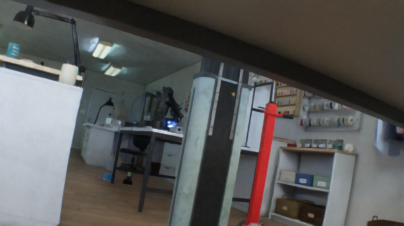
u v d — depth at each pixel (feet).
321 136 10.474
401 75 1.747
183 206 3.245
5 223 4.045
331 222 8.189
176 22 1.618
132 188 12.076
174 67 24.927
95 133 17.562
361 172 8.557
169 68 25.502
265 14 1.413
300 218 9.063
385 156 7.911
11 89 4.294
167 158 18.120
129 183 13.026
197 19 1.611
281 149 10.624
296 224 9.132
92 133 17.481
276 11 1.362
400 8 1.050
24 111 4.375
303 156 10.880
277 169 10.535
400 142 7.045
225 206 3.442
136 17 1.522
